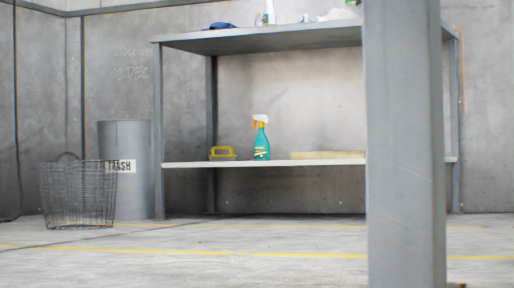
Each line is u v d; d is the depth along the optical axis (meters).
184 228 3.681
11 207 4.722
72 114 5.219
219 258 2.456
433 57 1.504
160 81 4.265
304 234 3.246
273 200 4.713
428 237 1.473
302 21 4.102
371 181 1.513
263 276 2.037
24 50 4.865
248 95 4.779
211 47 4.487
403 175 1.492
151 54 5.016
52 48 5.117
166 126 4.971
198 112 4.894
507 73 4.246
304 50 4.658
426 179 1.476
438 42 1.554
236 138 4.802
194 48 4.511
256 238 3.111
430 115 1.476
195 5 4.912
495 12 4.272
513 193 4.226
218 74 4.850
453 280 1.878
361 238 3.014
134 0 5.066
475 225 3.470
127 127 4.336
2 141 4.667
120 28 5.099
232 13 4.824
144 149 4.369
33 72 4.940
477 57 4.305
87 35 5.188
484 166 4.284
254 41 4.300
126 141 4.337
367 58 1.519
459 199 4.275
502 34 4.258
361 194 4.526
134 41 5.061
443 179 1.560
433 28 1.514
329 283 1.891
